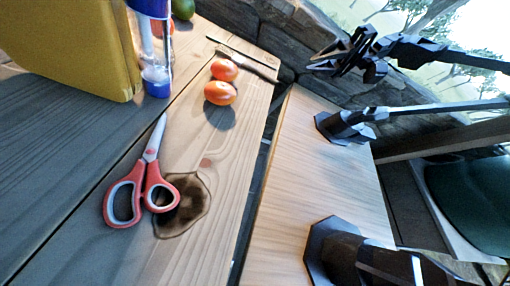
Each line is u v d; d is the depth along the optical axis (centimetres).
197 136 26.3
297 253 30.8
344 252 29.1
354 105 82.8
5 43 16.6
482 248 81.0
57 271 13.7
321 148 52.1
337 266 28.4
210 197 22.3
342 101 81.5
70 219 15.5
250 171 27.4
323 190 42.6
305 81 71.9
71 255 14.4
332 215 38.9
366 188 51.7
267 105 39.2
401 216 98.0
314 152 49.4
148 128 24.0
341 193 45.2
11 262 12.9
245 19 52.0
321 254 32.0
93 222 16.1
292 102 58.9
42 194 15.6
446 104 39.7
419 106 43.2
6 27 15.1
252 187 109.8
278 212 33.5
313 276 29.1
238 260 28.3
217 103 29.4
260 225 30.4
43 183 16.0
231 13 51.2
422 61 35.9
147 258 16.5
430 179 98.2
